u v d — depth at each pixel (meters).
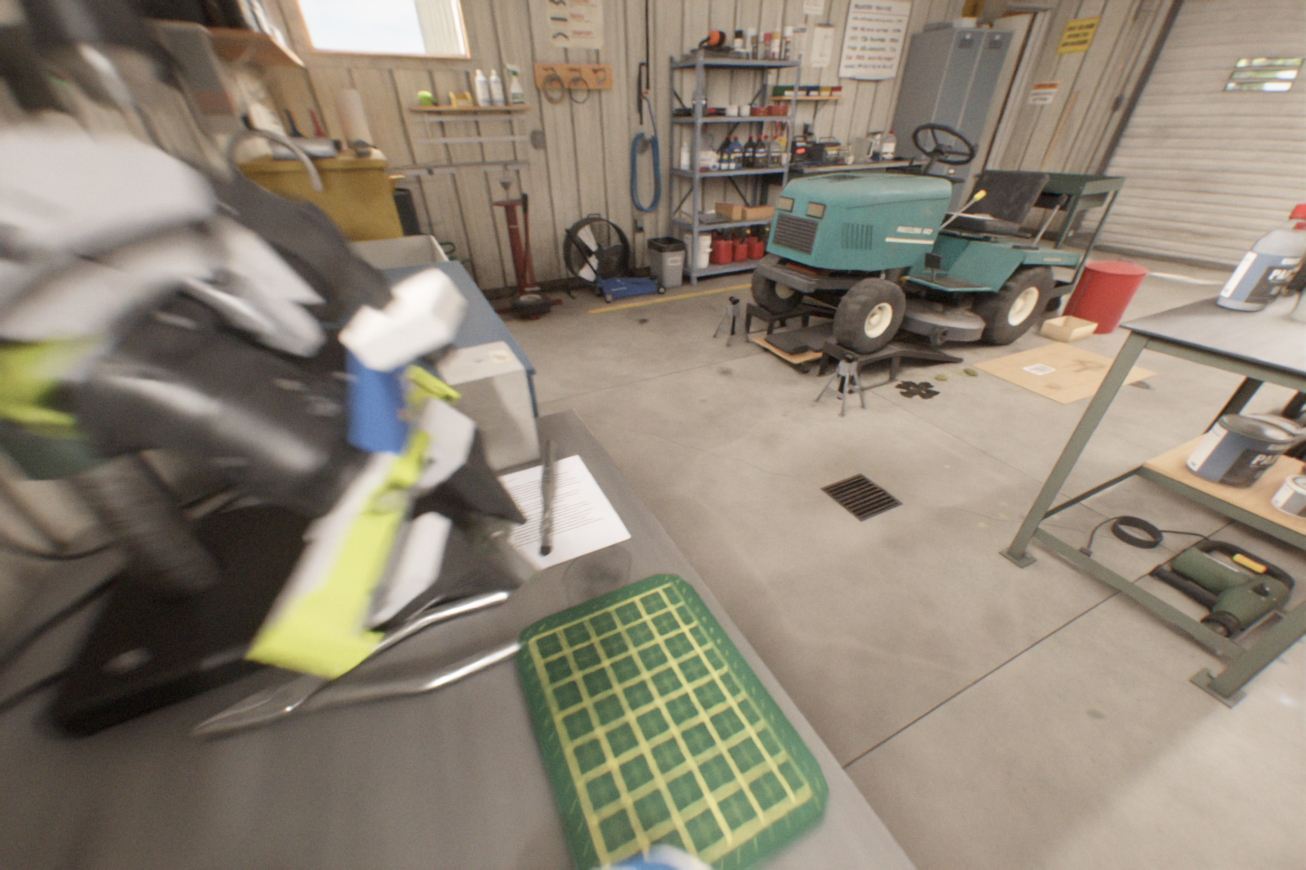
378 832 0.326
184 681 0.392
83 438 0.352
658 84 3.749
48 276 0.137
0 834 0.330
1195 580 1.517
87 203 0.154
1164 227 4.669
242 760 0.365
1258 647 1.166
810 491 1.942
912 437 2.251
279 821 0.333
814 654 1.360
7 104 0.673
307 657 0.191
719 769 0.351
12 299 0.136
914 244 2.571
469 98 3.190
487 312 1.043
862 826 0.325
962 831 1.025
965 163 2.676
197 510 0.598
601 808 0.332
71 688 0.377
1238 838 1.017
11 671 0.428
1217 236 4.400
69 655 0.440
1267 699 1.250
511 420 0.626
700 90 3.489
